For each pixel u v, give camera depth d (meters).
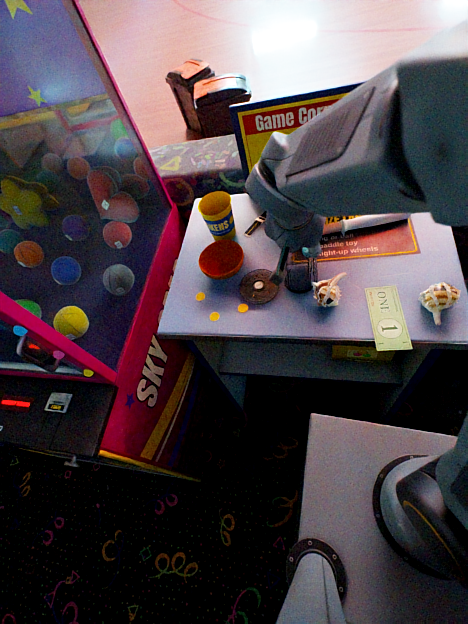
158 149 1.273
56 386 0.863
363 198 0.211
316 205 0.276
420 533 0.371
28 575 1.441
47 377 0.873
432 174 0.144
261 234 0.902
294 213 0.341
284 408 1.530
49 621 1.332
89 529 1.475
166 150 1.254
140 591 1.306
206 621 1.207
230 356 1.204
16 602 1.398
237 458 1.470
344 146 0.196
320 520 0.524
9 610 1.389
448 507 0.314
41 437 0.796
